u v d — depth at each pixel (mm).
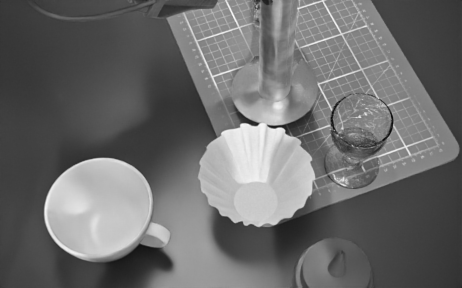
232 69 797
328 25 821
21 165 753
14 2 856
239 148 706
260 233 709
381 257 693
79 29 834
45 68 810
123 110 780
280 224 712
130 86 795
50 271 698
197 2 723
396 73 787
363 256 509
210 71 797
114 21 838
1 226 722
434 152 741
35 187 741
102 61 812
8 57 819
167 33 827
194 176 740
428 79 785
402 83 781
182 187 735
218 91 784
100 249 698
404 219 710
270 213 715
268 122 740
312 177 673
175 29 826
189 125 769
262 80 731
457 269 685
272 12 633
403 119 760
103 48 820
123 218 714
